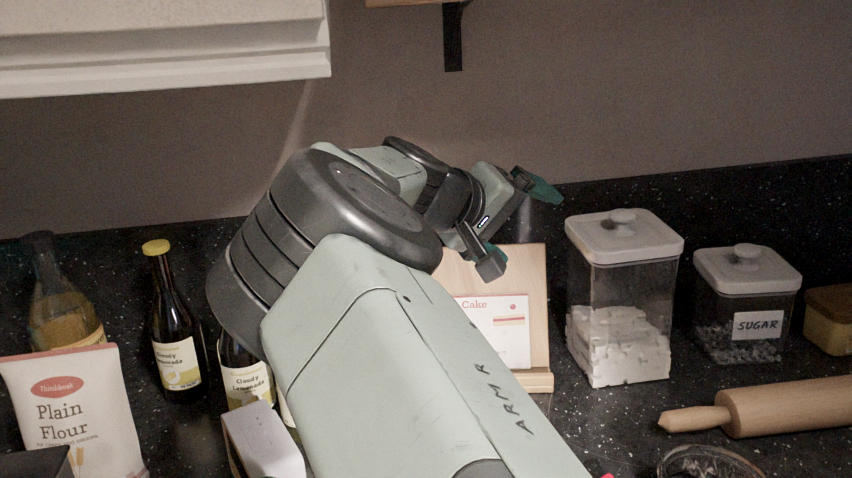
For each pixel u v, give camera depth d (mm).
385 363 283
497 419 264
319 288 331
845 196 1112
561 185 1065
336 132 1004
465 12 956
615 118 1039
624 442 866
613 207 1081
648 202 1083
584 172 1069
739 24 1003
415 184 601
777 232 1127
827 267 1162
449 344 298
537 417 292
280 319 344
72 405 781
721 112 1053
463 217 751
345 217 343
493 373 302
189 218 1034
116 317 1070
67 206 1010
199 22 572
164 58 604
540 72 1000
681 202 1089
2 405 1018
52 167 986
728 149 1078
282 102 980
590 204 1075
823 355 999
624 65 1009
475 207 753
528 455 255
